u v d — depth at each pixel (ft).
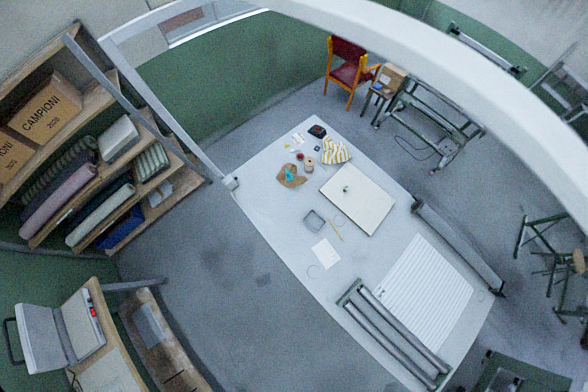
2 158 1.480
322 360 4.050
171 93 4.760
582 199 0.328
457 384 3.235
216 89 5.833
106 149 3.244
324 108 8.483
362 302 2.633
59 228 3.637
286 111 8.384
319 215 3.265
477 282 2.612
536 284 4.340
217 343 4.212
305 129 4.300
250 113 7.925
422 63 0.634
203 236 5.743
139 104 4.232
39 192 2.598
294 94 8.957
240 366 3.923
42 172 2.907
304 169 3.767
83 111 2.416
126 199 4.314
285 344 4.282
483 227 5.702
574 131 4.768
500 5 5.115
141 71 3.709
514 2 4.538
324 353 4.148
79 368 1.622
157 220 5.942
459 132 5.433
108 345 1.991
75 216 3.699
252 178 3.700
